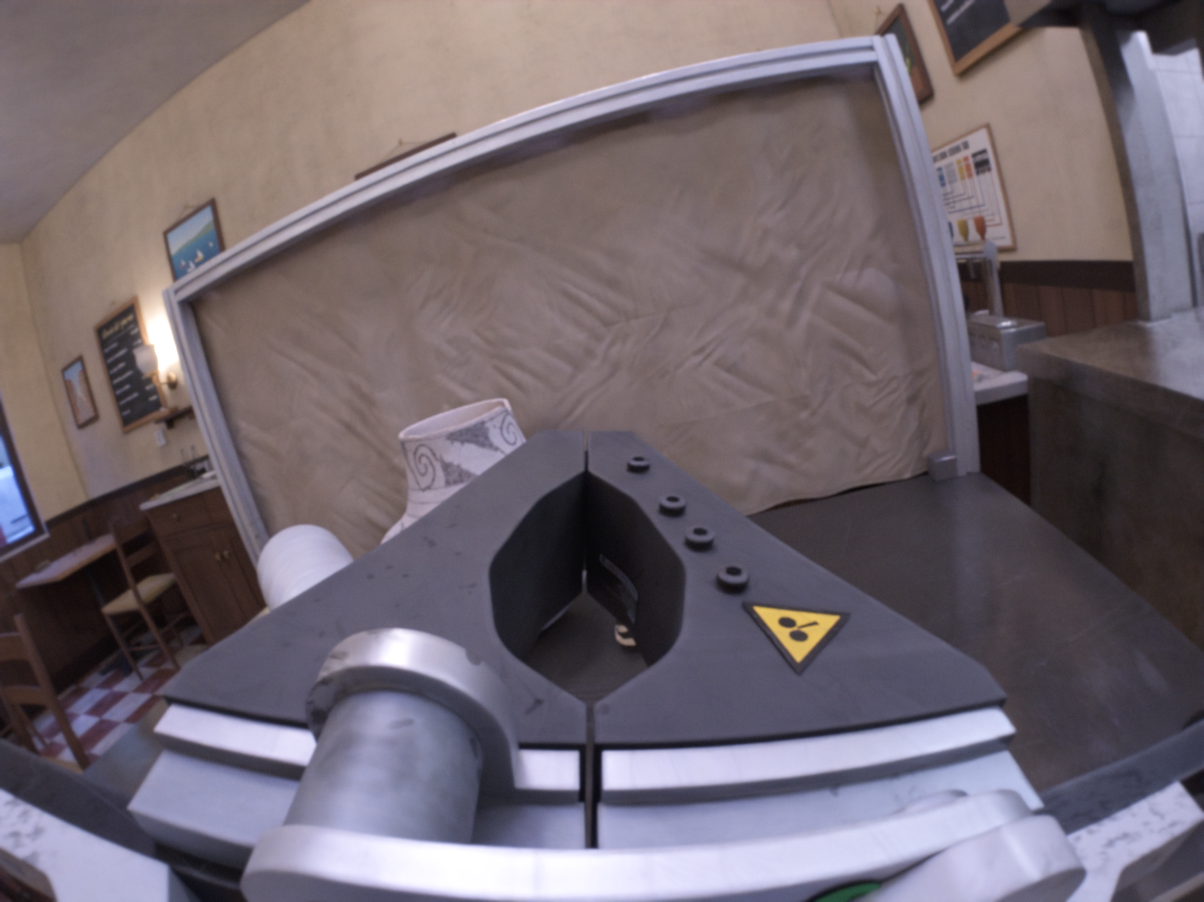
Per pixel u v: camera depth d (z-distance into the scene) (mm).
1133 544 532
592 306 857
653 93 698
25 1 886
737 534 78
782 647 55
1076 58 651
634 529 89
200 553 2236
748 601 63
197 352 938
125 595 2379
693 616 61
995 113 995
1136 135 568
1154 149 613
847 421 854
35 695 912
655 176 780
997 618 476
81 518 2790
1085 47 564
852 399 841
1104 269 810
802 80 703
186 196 2178
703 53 1775
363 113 1986
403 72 1918
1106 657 362
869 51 640
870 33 1444
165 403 2514
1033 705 358
